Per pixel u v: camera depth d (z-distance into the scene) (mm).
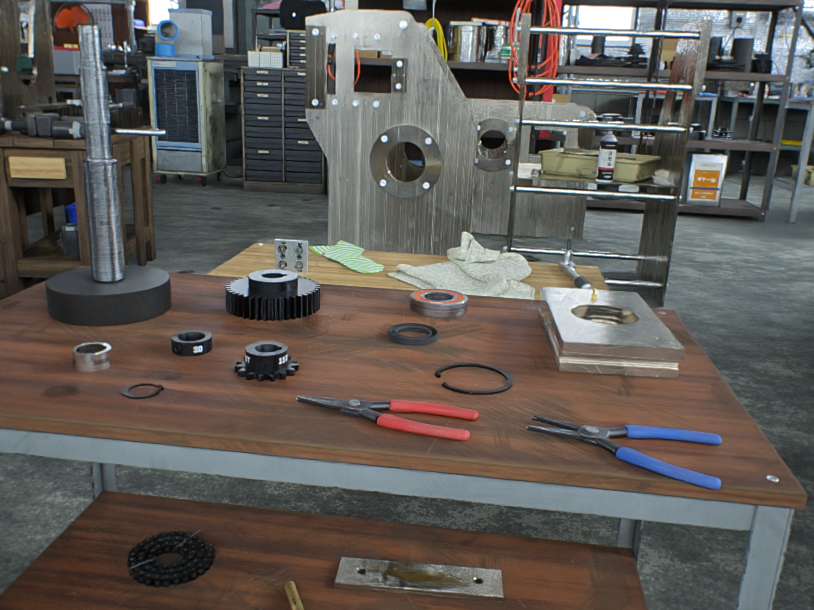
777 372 2484
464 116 3126
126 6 7711
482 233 4526
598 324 903
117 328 939
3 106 3315
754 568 651
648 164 3193
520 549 1216
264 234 4242
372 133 3189
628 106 8440
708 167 5320
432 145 3151
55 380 778
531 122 3031
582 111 4260
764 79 5076
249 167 5697
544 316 1003
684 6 5479
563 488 657
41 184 2730
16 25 3364
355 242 3337
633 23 8241
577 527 1567
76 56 5164
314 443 669
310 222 4638
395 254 2076
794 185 5301
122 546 1180
